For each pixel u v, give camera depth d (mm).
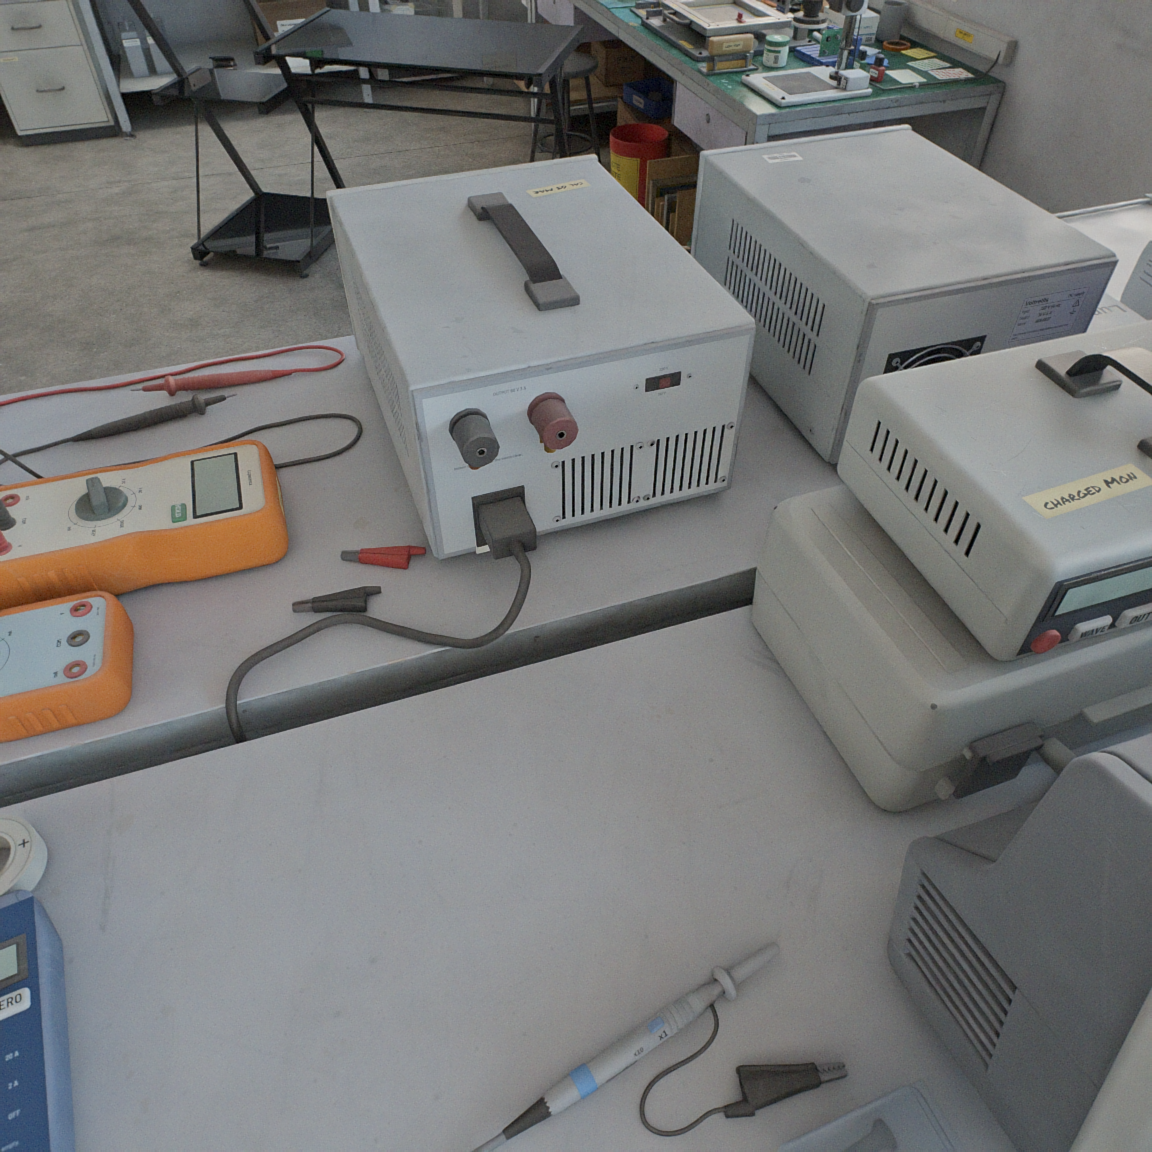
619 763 497
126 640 530
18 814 475
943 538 417
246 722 535
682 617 612
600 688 534
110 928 432
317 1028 400
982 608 402
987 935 330
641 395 551
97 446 694
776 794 483
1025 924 306
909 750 429
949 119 2758
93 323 3062
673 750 503
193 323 3062
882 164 723
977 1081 360
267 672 536
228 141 3371
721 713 521
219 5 4668
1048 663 419
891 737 437
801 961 420
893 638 430
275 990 411
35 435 704
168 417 710
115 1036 397
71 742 501
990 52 2512
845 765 496
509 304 562
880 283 581
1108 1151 286
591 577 593
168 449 691
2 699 480
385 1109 377
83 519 563
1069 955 288
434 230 637
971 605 409
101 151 4173
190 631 559
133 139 4282
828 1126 372
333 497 651
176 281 3275
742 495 652
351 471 672
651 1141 369
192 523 562
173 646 551
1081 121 2327
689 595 596
